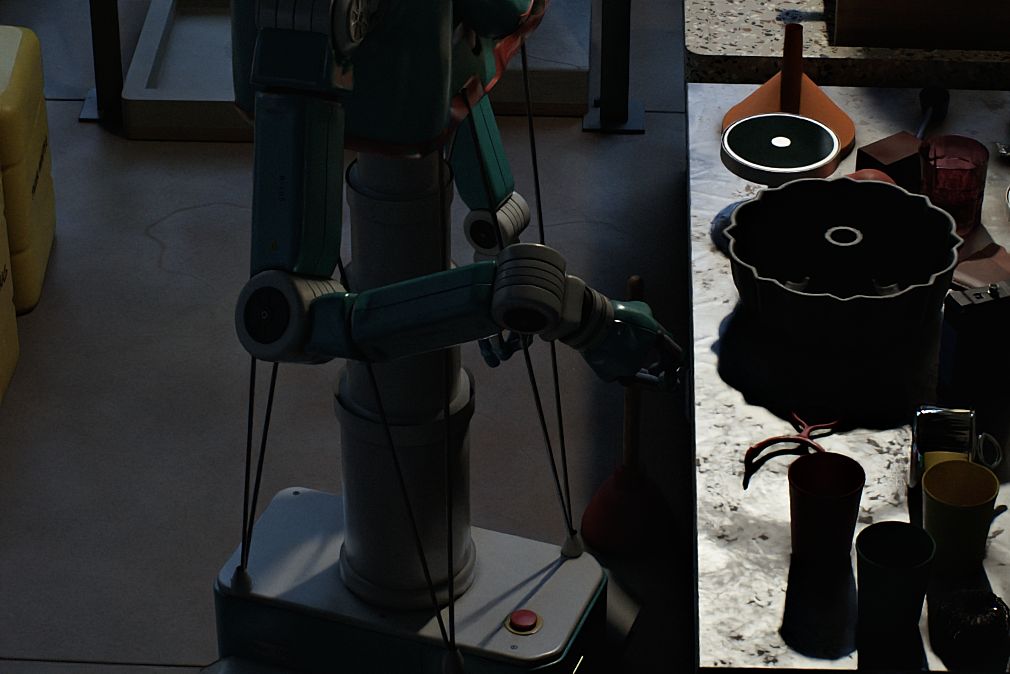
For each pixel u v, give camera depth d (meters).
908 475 2.917
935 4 3.734
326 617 3.629
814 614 2.779
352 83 2.987
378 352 2.876
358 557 3.623
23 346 4.557
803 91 3.514
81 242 4.824
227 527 4.165
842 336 3.107
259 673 3.686
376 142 3.121
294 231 2.920
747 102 3.551
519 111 5.192
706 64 3.716
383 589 3.619
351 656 3.642
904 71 3.712
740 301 3.250
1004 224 3.396
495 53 3.302
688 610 4.013
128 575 4.067
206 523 4.172
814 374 3.128
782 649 2.734
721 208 3.422
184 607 4.008
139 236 4.842
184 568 4.082
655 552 4.118
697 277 3.292
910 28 3.754
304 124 2.930
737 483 2.959
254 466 4.293
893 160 3.420
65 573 4.068
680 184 5.001
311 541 3.747
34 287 4.618
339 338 2.880
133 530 4.156
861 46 3.770
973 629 2.712
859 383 3.113
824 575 2.830
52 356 4.534
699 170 3.497
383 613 3.623
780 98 3.513
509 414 4.413
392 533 3.572
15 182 4.501
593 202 4.947
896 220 3.284
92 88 5.279
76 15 5.526
